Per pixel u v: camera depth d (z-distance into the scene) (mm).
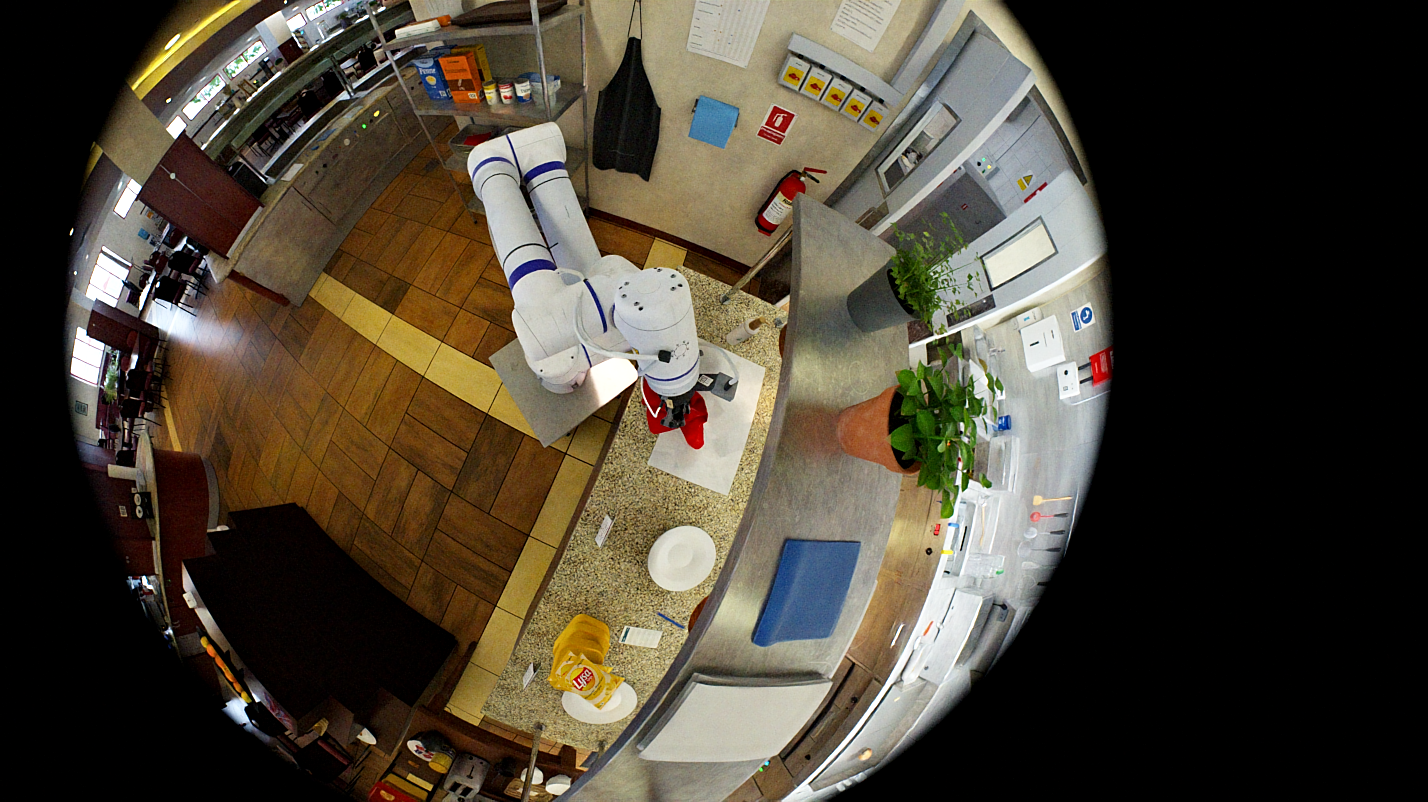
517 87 1058
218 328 2011
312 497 1450
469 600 1276
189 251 2074
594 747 388
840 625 214
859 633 661
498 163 587
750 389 881
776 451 335
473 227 2274
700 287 1023
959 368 843
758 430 831
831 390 361
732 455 807
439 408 1737
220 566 455
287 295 1835
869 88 590
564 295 421
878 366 369
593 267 493
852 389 359
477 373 1823
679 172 1545
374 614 973
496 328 1936
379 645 784
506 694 498
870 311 355
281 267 1696
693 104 1117
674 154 1443
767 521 300
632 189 1844
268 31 1833
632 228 2221
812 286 427
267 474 1469
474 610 1250
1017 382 594
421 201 2437
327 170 1792
